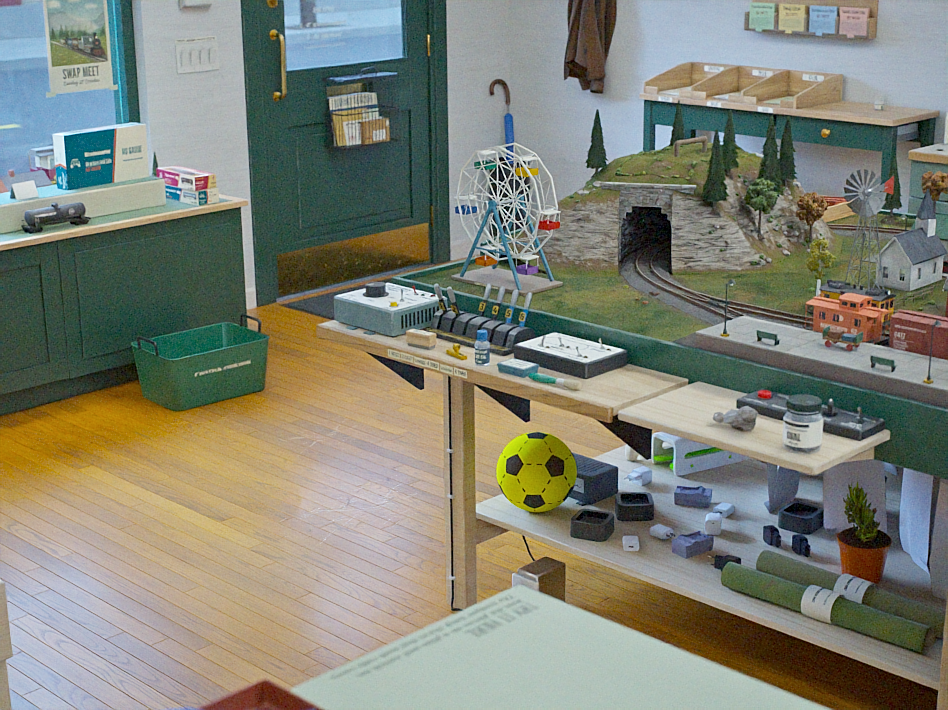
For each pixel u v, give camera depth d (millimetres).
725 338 2990
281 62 6497
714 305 3358
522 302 3438
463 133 7440
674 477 4048
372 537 4311
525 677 1798
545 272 3706
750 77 6553
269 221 6681
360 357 5983
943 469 2695
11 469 4848
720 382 3004
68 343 5419
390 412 5347
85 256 5393
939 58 5963
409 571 4093
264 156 6581
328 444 5042
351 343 3387
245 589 3996
